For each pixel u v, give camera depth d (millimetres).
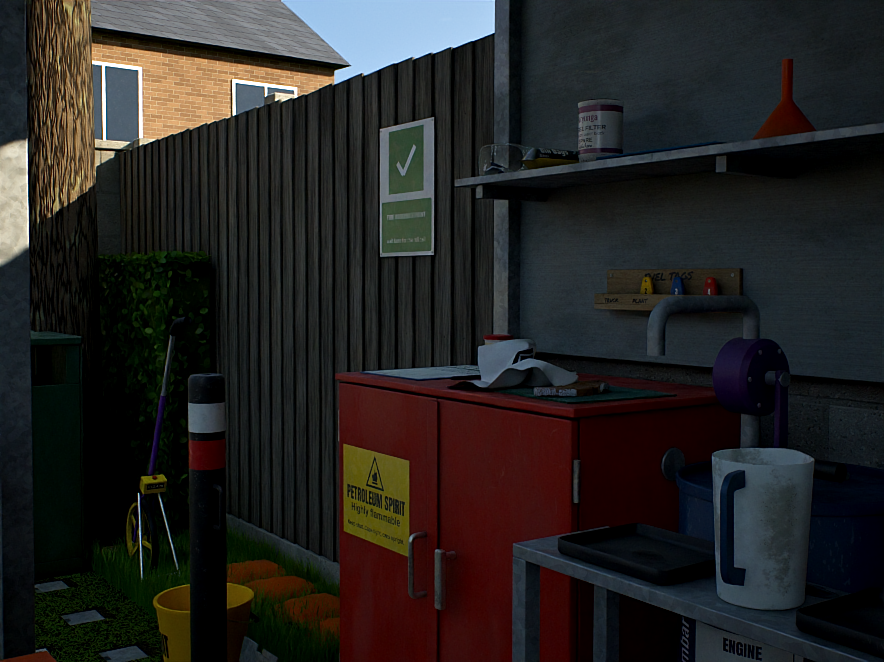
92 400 4513
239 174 4153
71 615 3474
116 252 5397
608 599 1616
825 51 1857
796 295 1919
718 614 1223
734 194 2030
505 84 2547
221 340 4339
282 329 3866
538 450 1771
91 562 4035
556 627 1743
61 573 3935
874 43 1778
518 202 2568
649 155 1921
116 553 4049
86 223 4473
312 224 3647
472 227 2874
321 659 2951
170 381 4205
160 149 4882
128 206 5267
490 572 1890
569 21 2408
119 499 4701
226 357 4281
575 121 2399
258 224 4010
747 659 1505
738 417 1939
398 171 3167
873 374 1795
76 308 4437
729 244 2043
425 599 2068
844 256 1835
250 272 4089
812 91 1881
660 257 2193
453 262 2964
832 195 1852
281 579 3519
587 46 2360
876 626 1159
